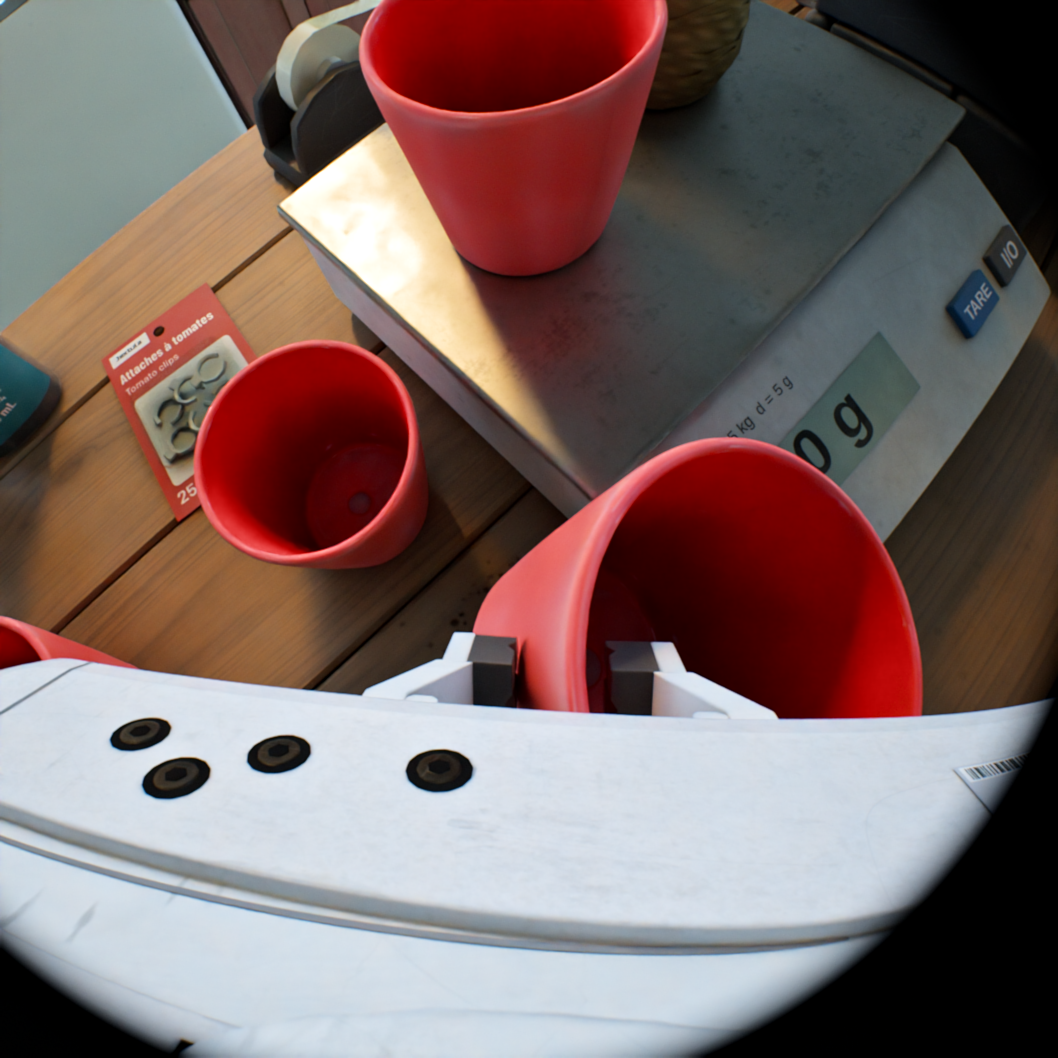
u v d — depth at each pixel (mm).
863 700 142
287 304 413
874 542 143
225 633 328
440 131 175
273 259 432
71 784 64
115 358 423
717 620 190
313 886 51
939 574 268
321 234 291
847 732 70
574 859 53
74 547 370
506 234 223
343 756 72
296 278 420
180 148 1382
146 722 78
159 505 369
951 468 286
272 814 61
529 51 238
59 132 1164
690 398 222
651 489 144
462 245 248
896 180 242
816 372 243
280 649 319
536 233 222
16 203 1200
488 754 71
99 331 440
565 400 231
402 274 271
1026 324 259
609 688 115
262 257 435
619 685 112
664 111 281
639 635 211
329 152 428
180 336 418
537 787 65
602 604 210
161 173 1393
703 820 57
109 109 1205
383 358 380
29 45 1006
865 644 147
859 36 307
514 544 317
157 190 1416
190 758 70
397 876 52
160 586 347
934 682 250
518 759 70
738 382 240
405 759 71
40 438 413
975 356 254
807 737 70
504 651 122
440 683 109
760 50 288
